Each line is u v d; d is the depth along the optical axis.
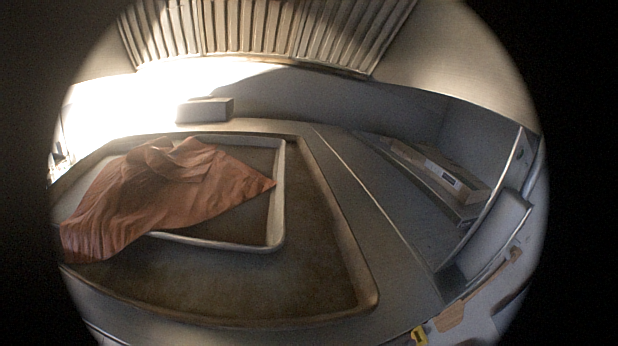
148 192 0.204
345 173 0.371
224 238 0.177
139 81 0.618
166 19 0.345
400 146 0.693
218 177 0.272
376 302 0.118
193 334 0.093
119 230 0.121
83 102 0.486
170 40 0.450
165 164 0.241
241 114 0.894
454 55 0.285
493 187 0.688
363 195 0.306
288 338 0.108
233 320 0.106
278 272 0.158
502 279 0.501
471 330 0.579
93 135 0.656
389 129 1.083
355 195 0.302
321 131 0.663
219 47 0.568
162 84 0.681
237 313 0.117
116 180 0.184
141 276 0.114
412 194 0.338
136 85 0.624
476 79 0.244
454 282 0.152
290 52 0.641
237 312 0.117
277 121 0.721
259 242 0.180
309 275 0.160
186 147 0.328
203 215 0.196
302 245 0.192
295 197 0.267
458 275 0.161
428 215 0.277
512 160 0.078
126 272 0.110
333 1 0.400
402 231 0.233
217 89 0.787
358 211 0.264
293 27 0.534
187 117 0.587
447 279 0.157
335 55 0.661
